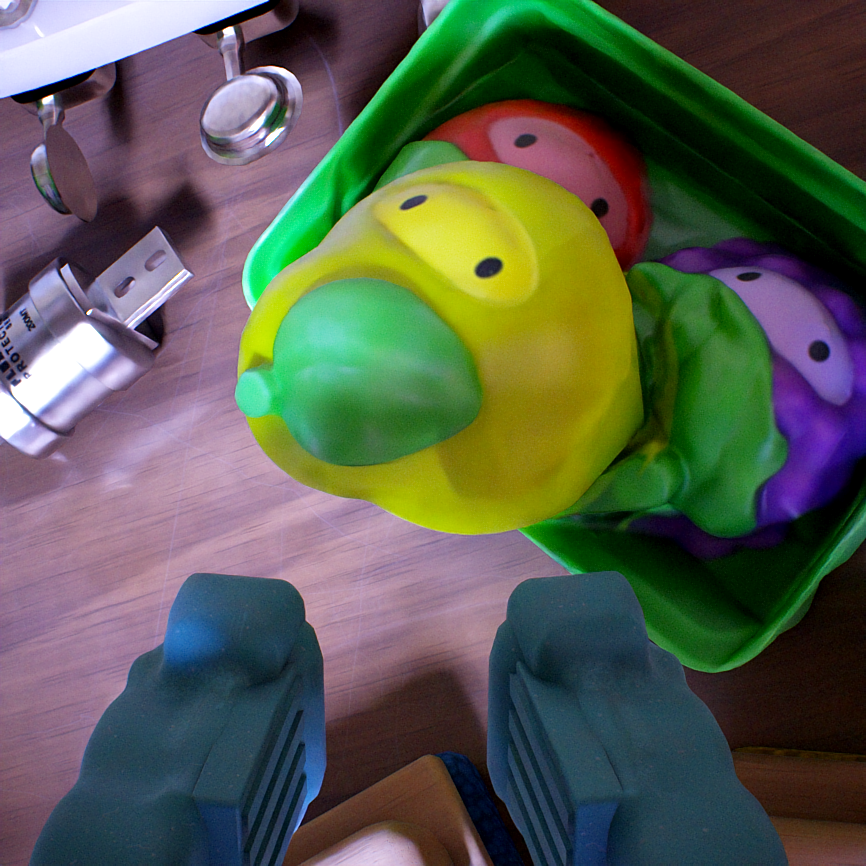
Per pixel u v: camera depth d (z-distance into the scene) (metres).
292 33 0.434
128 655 0.411
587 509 0.324
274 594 0.253
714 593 0.322
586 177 0.346
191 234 0.430
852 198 0.328
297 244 0.359
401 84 0.361
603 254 0.298
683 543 0.329
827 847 0.310
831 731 0.354
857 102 0.381
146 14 0.394
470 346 0.287
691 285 0.323
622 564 0.324
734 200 0.353
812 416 0.313
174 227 0.432
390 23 0.425
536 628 0.250
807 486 0.315
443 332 0.285
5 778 0.415
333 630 0.395
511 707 0.256
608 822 0.229
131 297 0.412
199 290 0.426
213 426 0.416
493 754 0.262
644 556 0.326
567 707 0.244
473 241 0.293
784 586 0.321
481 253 0.292
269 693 0.246
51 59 0.403
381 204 0.303
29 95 0.423
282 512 0.405
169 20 0.398
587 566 0.324
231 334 0.420
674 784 0.234
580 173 0.346
